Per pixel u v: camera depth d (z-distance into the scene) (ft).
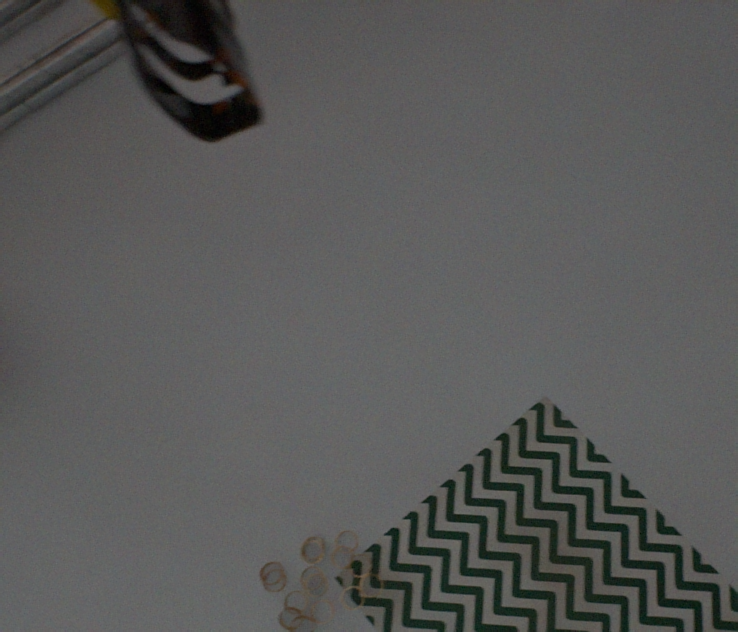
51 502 1.544
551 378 1.557
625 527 1.444
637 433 1.509
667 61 1.791
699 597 1.395
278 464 1.537
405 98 1.805
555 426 1.515
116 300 1.682
